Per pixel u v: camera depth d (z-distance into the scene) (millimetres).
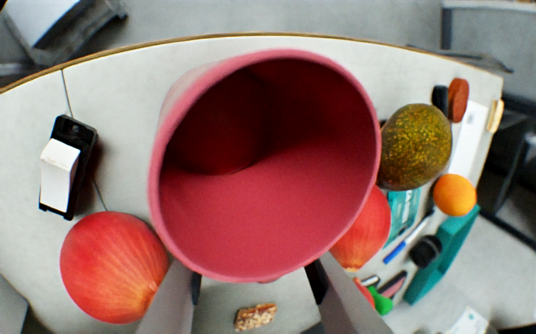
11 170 92
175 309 57
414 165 161
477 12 1047
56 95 94
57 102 96
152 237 118
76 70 94
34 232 113
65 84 95
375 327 58
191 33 815
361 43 165
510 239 724
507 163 1203
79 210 126
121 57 104
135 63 109
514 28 835
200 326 231
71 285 80
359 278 346
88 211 130
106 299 84
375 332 56
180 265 77
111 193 133
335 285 78
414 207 302
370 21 1121
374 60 178
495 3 872
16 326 94
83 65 95
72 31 504
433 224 417
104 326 173
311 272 95
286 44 142
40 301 130
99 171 124
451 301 548
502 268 608
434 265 456
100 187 128
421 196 325
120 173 131
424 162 156
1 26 393
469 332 433
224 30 864
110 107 113
